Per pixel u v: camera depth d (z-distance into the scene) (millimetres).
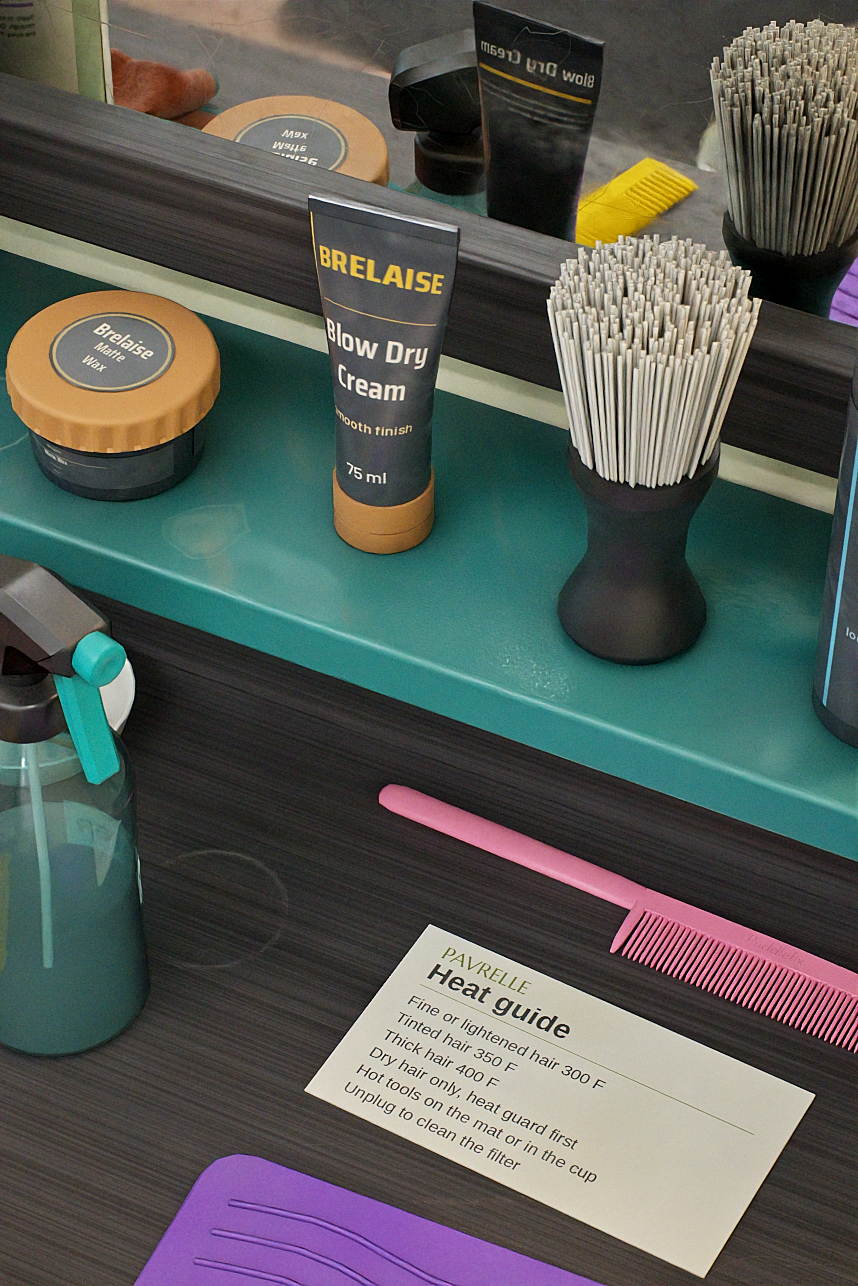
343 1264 1046
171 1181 1072
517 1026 1118
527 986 1131
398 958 1141
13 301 1138
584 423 950
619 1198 1067
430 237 969
